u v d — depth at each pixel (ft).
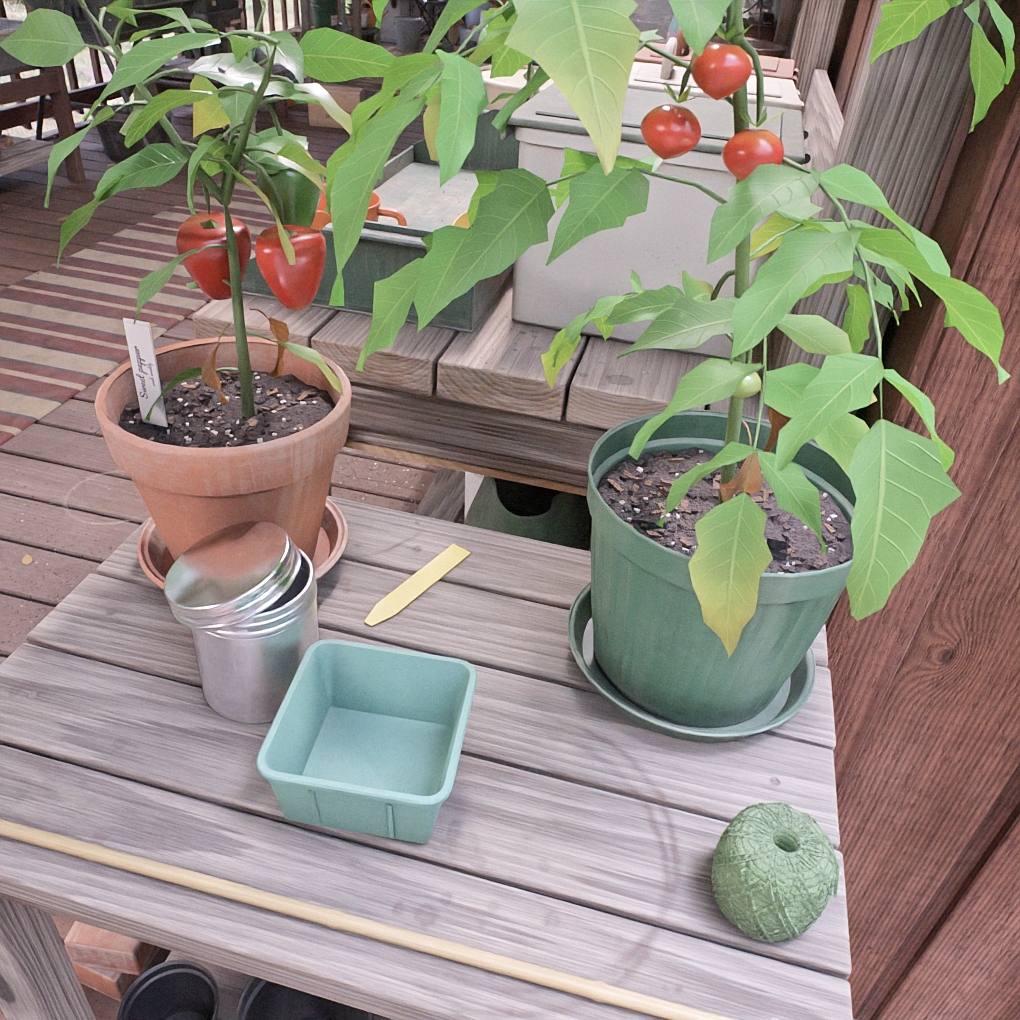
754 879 1.544
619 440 2.100
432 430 2.921
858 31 4.746
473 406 2.829
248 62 1.905
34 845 1.683
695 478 1.322
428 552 2.510
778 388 1.329
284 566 1.810
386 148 1.095
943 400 2.153
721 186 2.486
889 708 2.784
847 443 1.323
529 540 2.593
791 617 1.774
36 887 1.619
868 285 1.143
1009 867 3.048
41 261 10.314
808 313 2.351
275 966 1.550
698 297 1.825
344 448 7.460
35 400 7.675
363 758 1.890
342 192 1.133
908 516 1.148
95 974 3.637
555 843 1.772
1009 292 1.979
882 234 1.142
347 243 1.122
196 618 1.769
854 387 1.118
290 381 2.351
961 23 1.918
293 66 1.836
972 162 1.971
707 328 1.426
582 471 3.078
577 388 2.584
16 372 8.053
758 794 1.909
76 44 1.748
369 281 2.801
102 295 9.597
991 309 1.147
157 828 1.732
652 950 1.606
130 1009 2.688
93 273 10.082
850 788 3.023
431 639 2.222
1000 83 1.556
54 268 10.113
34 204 11.935
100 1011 3.689
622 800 1.869
